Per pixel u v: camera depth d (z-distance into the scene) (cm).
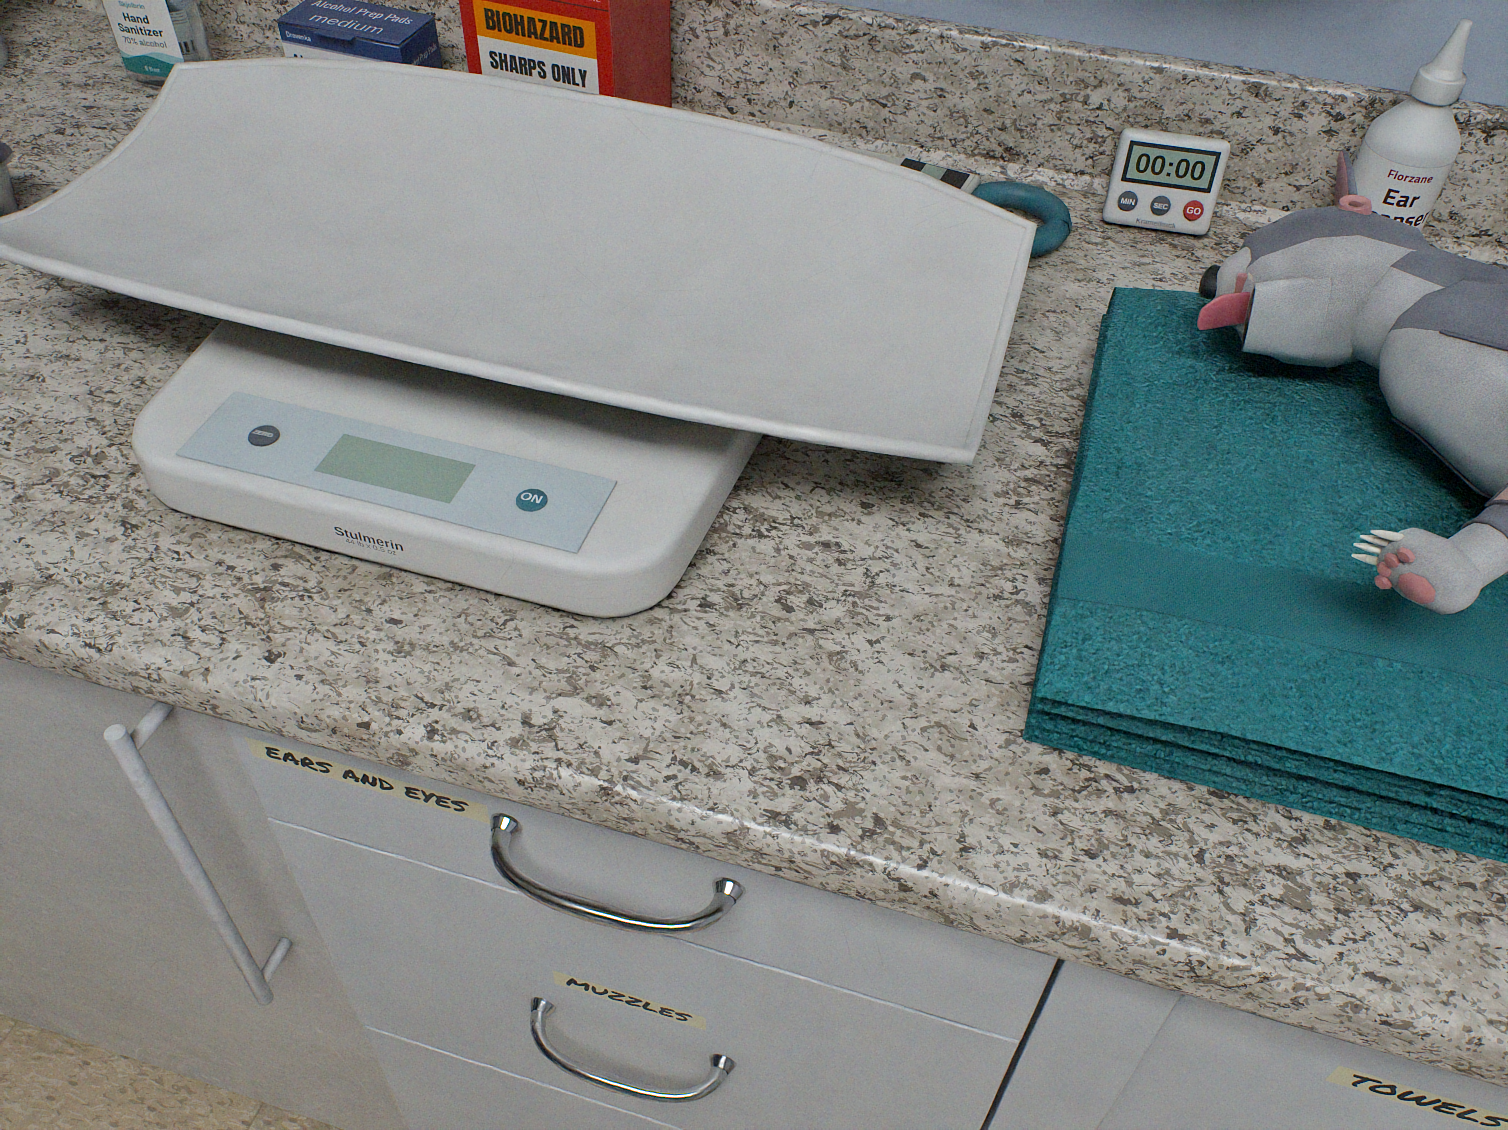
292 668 60.8
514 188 77.8
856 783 57.3
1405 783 54.6
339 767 69.7
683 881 67.5
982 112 93.5
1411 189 80.5
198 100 81.3
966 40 90.2
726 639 63.0
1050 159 94.5
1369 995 51.3
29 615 62.6
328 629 62.6
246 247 73.9
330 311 68.6
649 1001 79.6
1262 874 54.9
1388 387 62.2
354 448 64.8
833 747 58.7
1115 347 74.2
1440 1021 50.8
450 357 59.5
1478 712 55.4
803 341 69.5
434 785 68.1
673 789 56.8
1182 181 88.2
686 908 69.5
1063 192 94.4
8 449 70.8
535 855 70.3
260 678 60.3
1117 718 57.1
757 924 68.4
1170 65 87.6
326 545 64.5
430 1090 105.4
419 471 63.8
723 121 76.6
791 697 60.6
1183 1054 66.3
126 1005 120.0
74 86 100.2
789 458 72.6
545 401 68.2
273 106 81.0
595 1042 87.2
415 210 77.2
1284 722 55.1
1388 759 53.8
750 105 98.6
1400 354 61.1
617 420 67.4
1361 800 56.2
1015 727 59.9
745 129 76.3
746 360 68.2
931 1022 70.4
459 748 58.2
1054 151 94.0
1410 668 57.1
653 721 59.4
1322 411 69.5
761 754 58.3
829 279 72.9
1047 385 78.2
